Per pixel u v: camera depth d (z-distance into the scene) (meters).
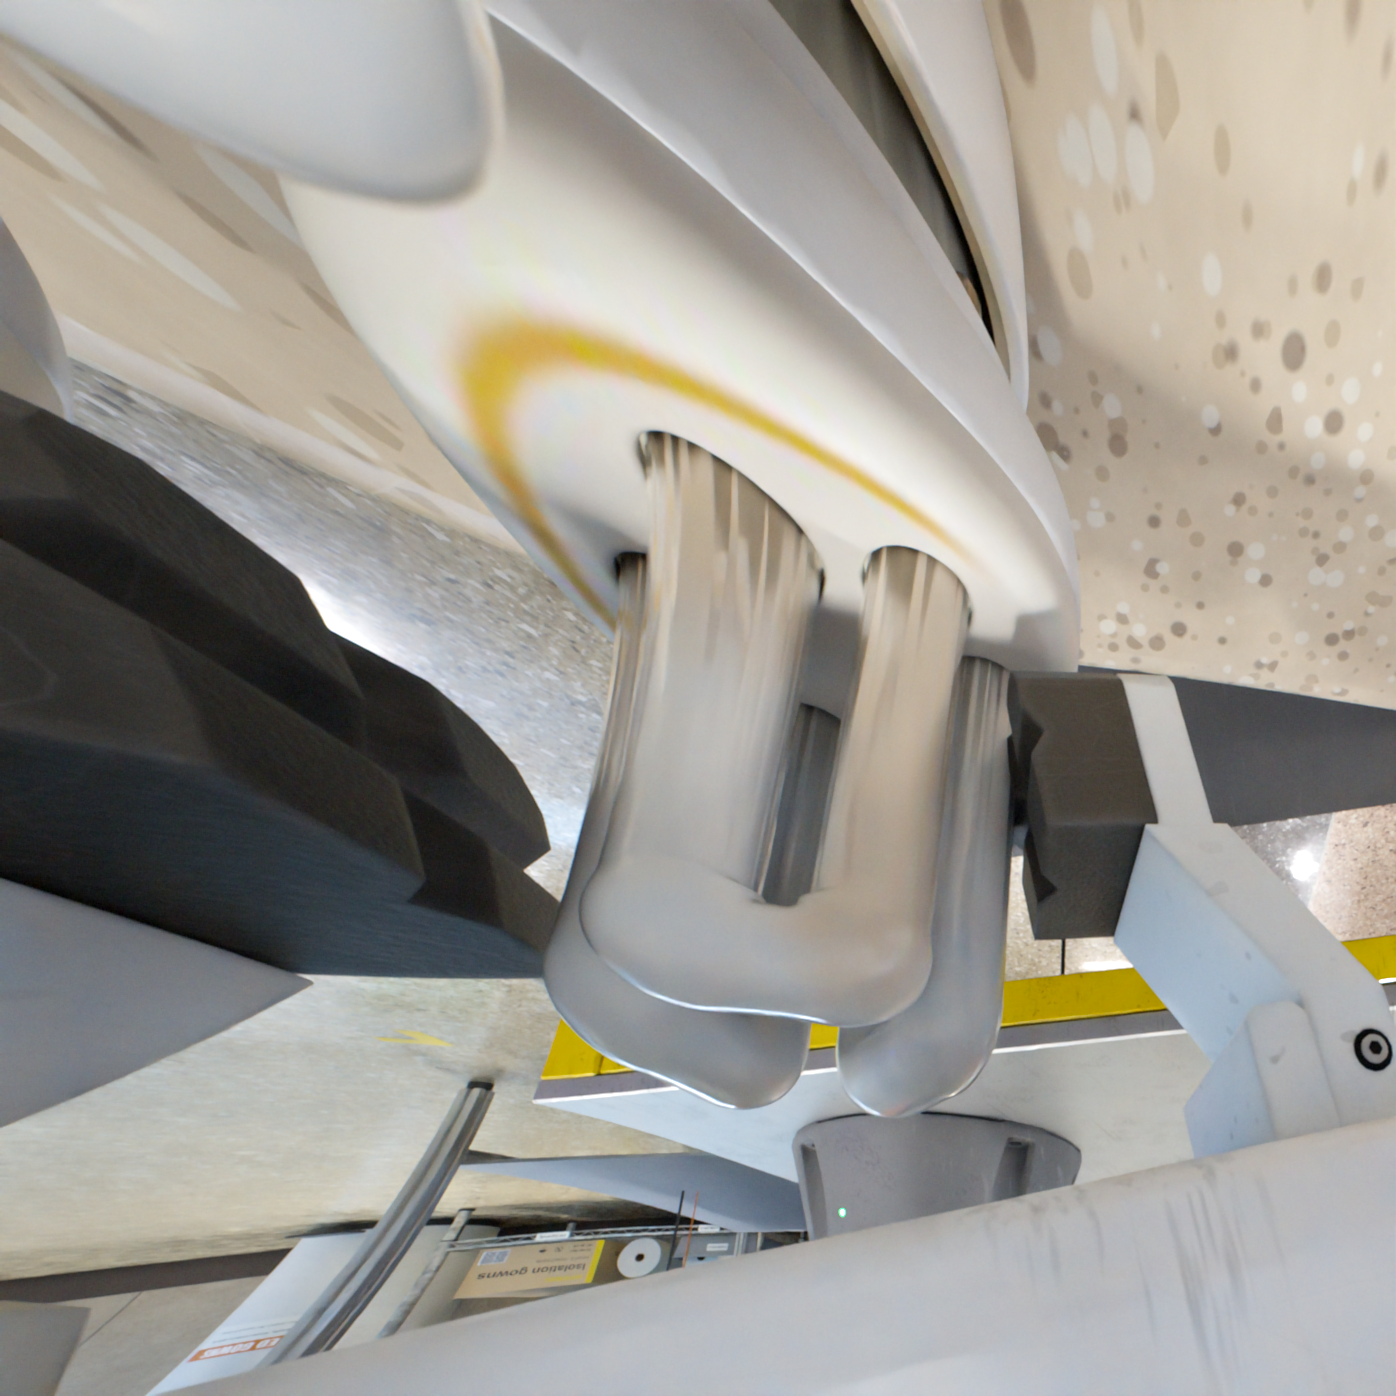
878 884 0.054
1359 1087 0.061
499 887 0.056
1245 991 0.067
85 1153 2.674
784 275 0.058
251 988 0.056
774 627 0.058
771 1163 0.675
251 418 0.141
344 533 0.973
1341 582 0.149
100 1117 2.441
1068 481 0.128
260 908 0.052
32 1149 2.629
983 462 0.064
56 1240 3.450
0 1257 3.582
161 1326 3.843
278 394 0.138
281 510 0.972
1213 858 0.064
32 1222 3.230
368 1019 1.935
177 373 0.140
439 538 0.950
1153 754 0.066
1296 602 0.152
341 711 0.053
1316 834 1.420
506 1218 3.813
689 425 0.058
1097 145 0.102
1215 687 0.711
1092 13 0.098
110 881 0.051
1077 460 0.125
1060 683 0.065
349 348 0.131
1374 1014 0.063
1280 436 0.124
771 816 0.056
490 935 0.055
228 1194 3.113
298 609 0.054
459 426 0.062
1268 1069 0.058
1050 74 0.100
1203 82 0.100
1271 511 0.135
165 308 0.134
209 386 0.140
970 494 0.062
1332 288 0.110
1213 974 0.069
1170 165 0.103
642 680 0.054
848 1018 0.054
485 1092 2.281
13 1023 0.052
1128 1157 0.721
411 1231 2.161
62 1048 0.053
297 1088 2.293
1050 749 0.062
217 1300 3.869
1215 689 0.713
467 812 0.058
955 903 0.066
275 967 0.057
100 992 0.053
